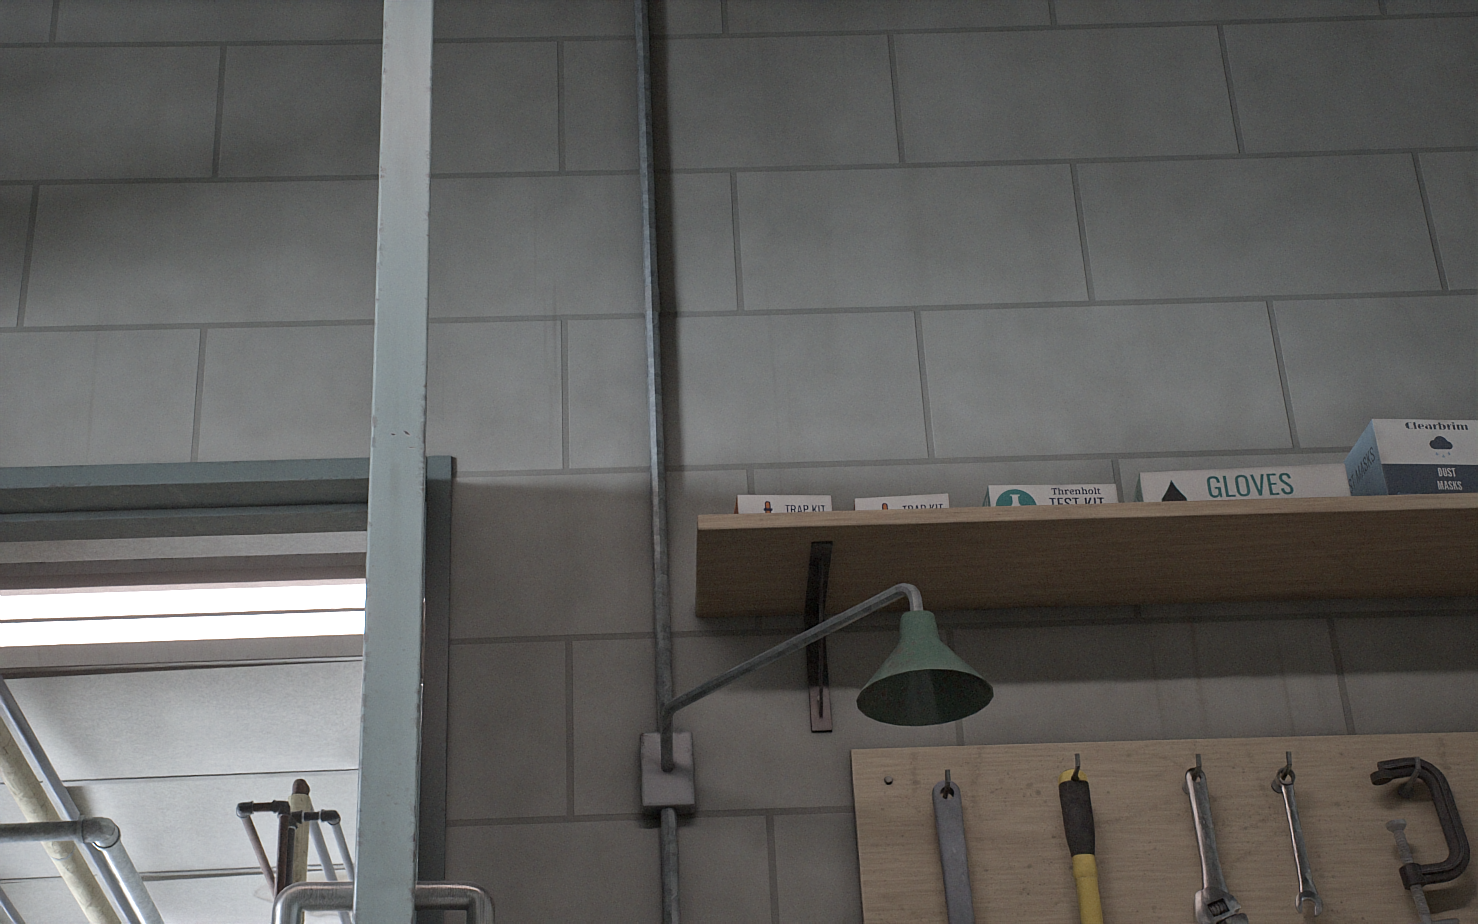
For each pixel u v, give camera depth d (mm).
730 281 3079
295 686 5188
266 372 2995
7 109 3187
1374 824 2708
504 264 3085
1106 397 3004
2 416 2955
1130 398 3004
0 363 2993
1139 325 3059
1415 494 2691
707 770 2743
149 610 4186
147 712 5249
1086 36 3291
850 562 2732
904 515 2662
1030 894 2657
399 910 1736
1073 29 3297
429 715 2763
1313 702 2803
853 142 3194
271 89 3215
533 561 2872
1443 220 3149
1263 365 3033
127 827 5926
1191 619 2853
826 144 3192
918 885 2659
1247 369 3029
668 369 3011
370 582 1863
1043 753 2741
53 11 3271
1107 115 3225
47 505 2939
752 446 2958
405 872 1750
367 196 3133
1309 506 2679
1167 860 2681
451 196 3136
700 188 3151
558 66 3247
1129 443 2972
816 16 3300
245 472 2917
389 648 1837
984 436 2972
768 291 3073
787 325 3048
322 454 2939
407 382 1957
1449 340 3057
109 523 2960
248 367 2999
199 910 6329
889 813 2700
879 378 3011
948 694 2479
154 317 3032
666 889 2648
